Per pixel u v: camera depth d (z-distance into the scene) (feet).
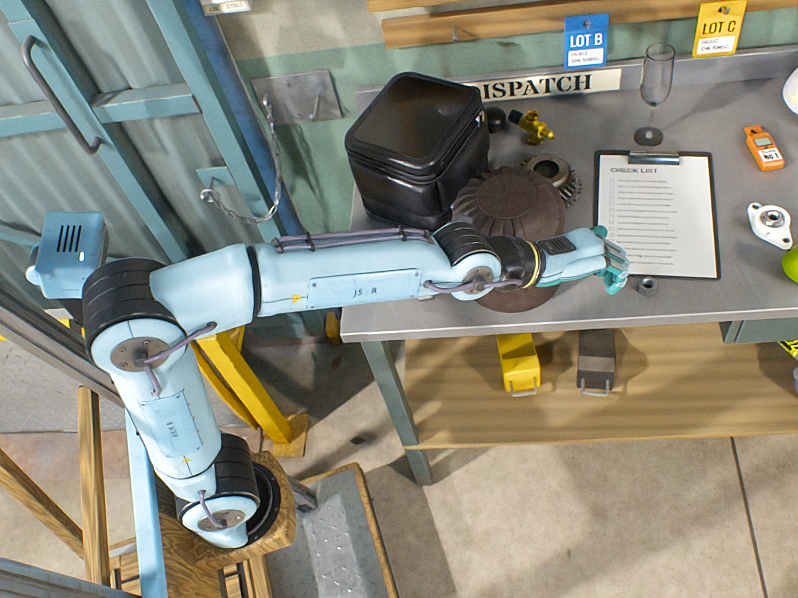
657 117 5.070
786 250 4.305
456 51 5.157
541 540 6.420
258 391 6.527
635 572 6.142
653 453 6.691
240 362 6.148
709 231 4.451
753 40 4.976
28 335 3.634
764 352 6.044
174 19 4.630
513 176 4.036
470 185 4.078
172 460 3.086
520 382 6.118
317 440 7.311
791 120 4.865
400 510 6.777
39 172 6.099
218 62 5.294
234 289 2.465
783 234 4.321
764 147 4.676
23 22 4.655
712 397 5.901
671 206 4.603
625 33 4.978
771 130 4.843
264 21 4.997
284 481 3.989
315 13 4.934
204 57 4.978
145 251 7.016
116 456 7.533
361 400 7.484
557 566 6.275
